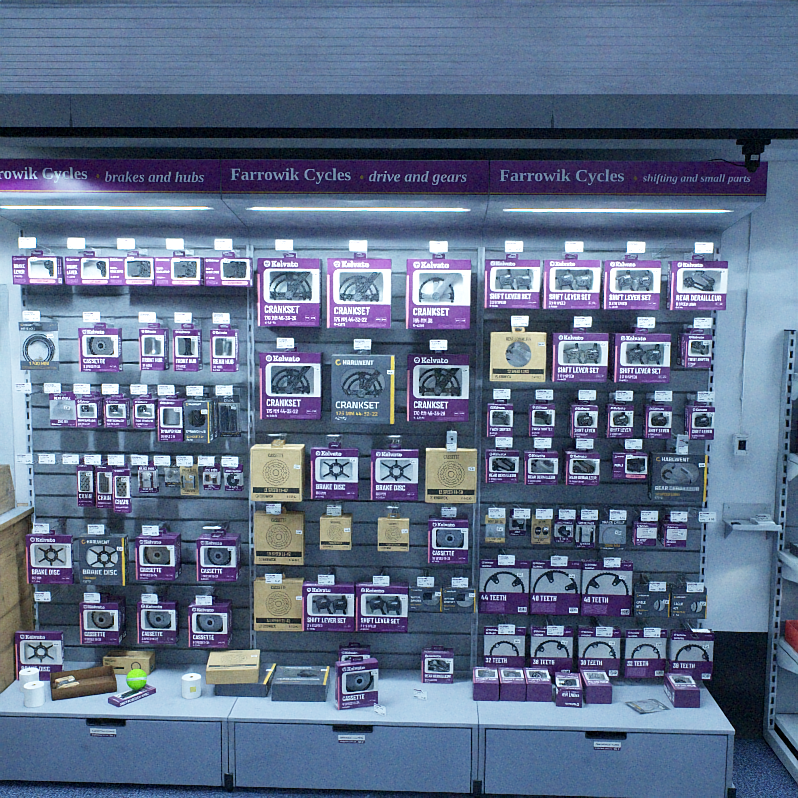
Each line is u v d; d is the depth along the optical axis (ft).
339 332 13.824
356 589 13.701
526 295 13.081
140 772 12.814
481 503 14.063
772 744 14.044
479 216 12.640
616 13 6.920
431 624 14.257
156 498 14.213
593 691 13.169
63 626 14.487
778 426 13.956
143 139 12.719
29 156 13.716
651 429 13.233
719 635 14.338
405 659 14.334
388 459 13.411
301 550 13.839
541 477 13.289
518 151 12.805
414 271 12.991
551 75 8.926
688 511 13.909
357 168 11.781
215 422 13.728
